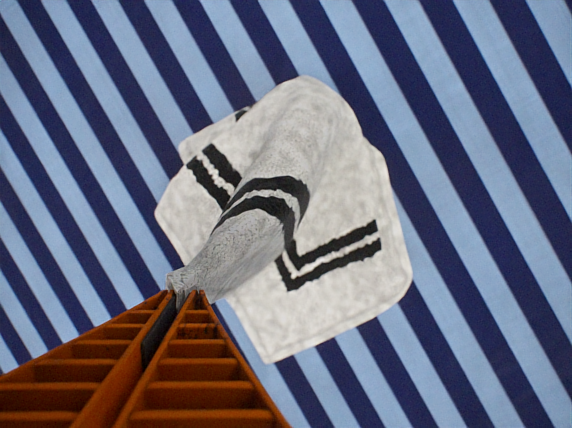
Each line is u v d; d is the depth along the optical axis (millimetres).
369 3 291
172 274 127
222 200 253
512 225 294
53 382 84
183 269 130
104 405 74
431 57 289
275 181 179
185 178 262
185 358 86
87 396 76
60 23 336
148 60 327
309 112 223
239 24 310
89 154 348
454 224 301
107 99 338
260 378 348
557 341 300
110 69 334
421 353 319
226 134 267
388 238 307
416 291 313
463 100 289
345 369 333
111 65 333
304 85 255
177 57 322
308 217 310
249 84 315
